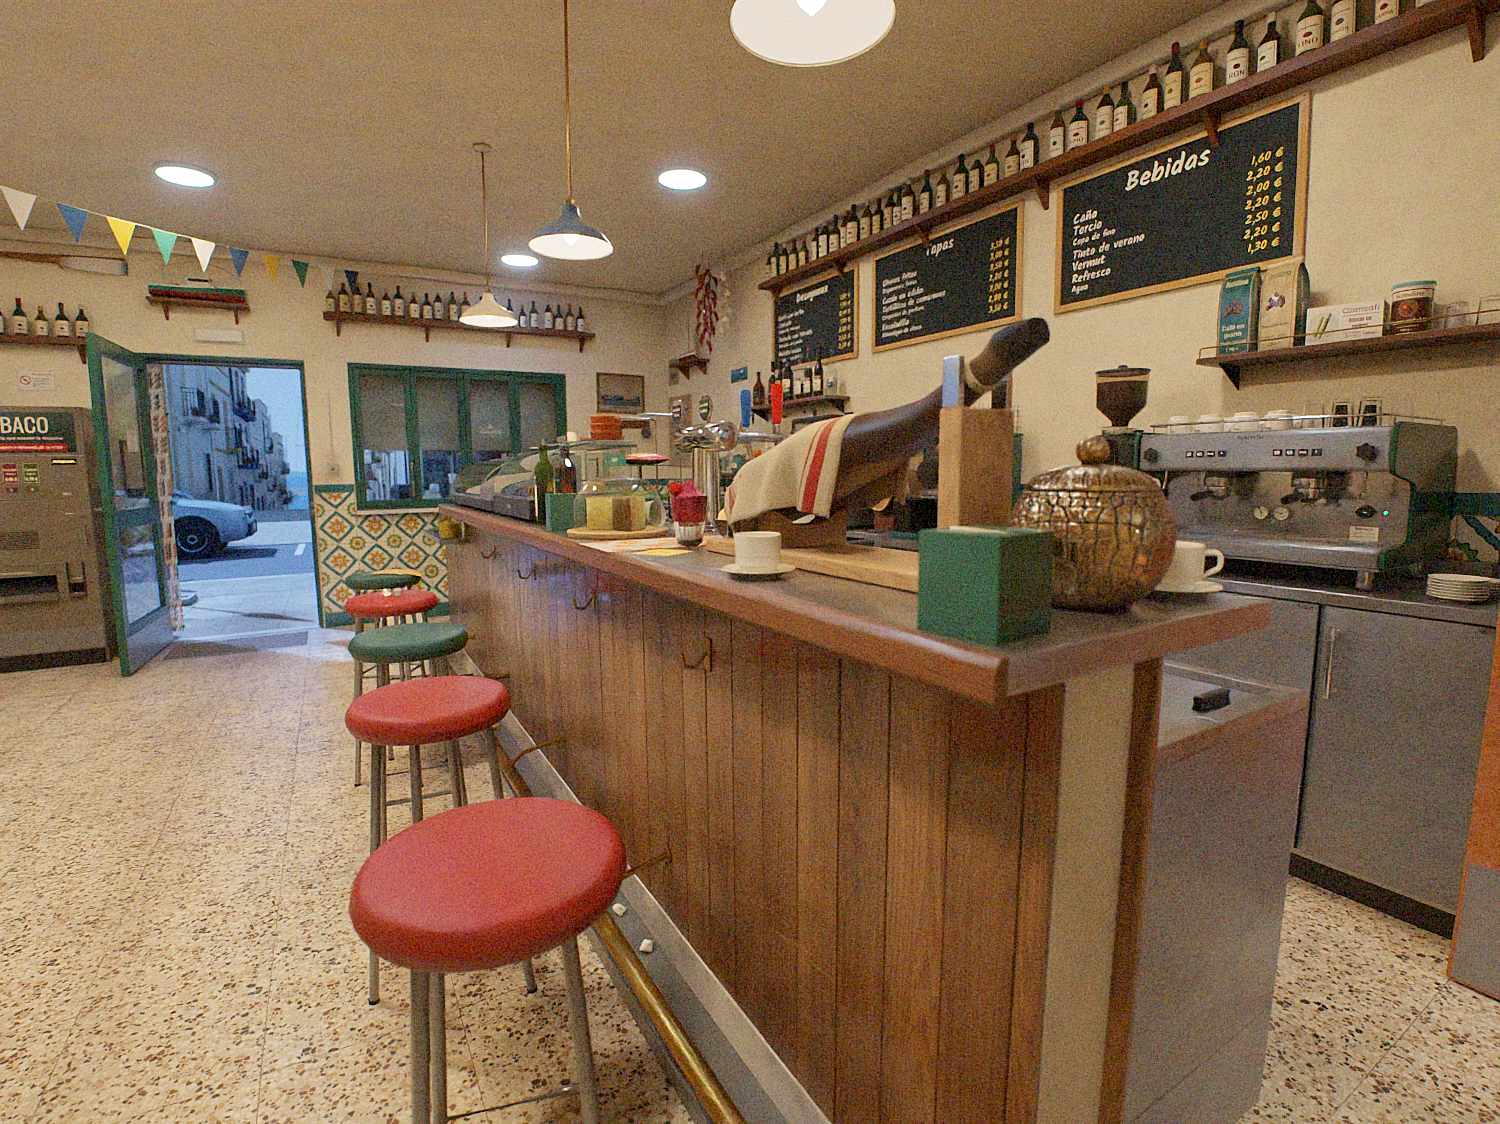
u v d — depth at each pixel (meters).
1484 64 1.963
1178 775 0.955
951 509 0.989
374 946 0.781
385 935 0.775
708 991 1.600
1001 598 0.704
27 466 4.383
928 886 0.957
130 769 2.960
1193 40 2.600
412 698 1.543
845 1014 1.146
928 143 3.678
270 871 2.200
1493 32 1.938
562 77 3.017
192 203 4.290
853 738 1.081
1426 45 2.072
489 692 1.597
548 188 4.230
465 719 1.471
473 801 2.692
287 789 2.786
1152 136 2.786
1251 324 2.450
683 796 1.652
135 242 4.845
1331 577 2.190
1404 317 2.074
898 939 1.019
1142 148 2.867
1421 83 2.093
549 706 2.690
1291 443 2.045
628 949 1.505
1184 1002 1.040
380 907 0.802
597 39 2.747
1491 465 2.034
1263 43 2.369
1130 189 2.916
